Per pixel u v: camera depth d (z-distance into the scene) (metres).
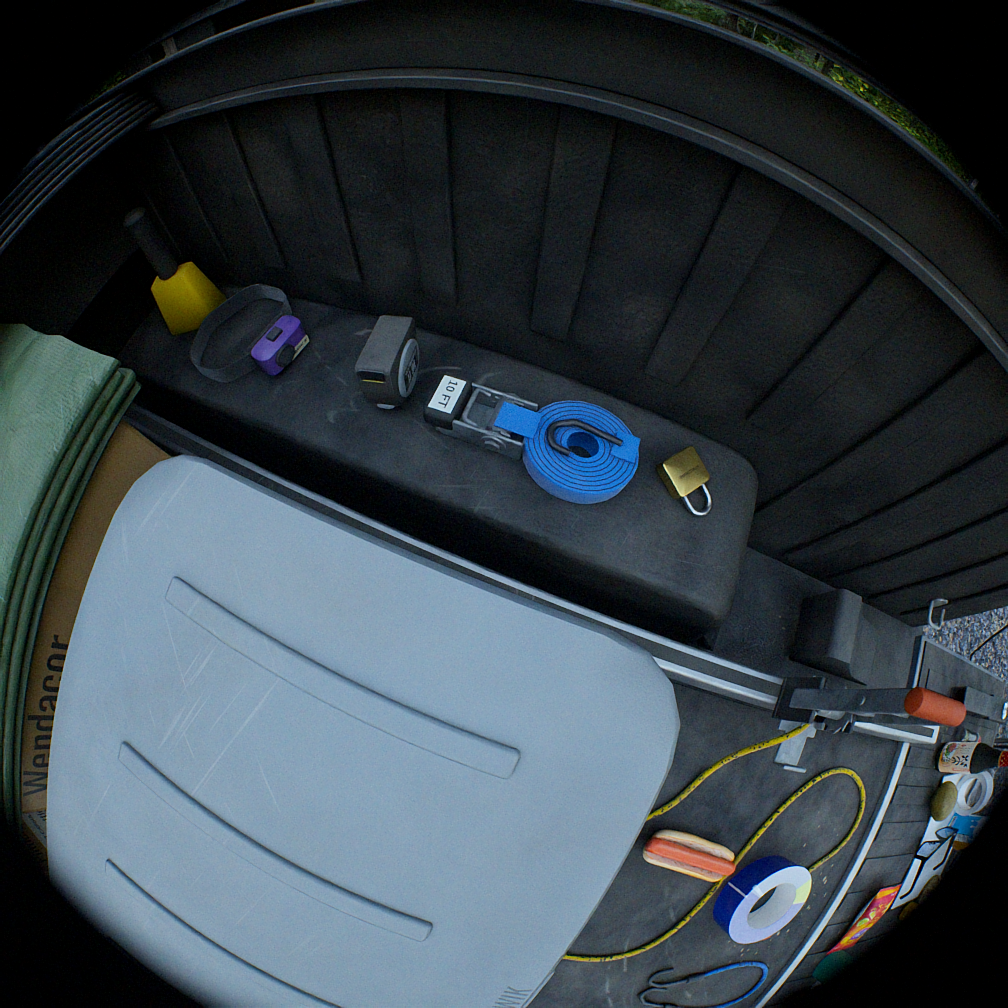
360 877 0.147
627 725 0.170
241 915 0.129
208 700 0.171
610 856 0.149
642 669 0.178
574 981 0.299
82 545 0.221
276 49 0.140
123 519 0.192
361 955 0.128
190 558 0.193
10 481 0.143
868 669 0.505
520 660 0.179
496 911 0.143
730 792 0.391
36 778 0.159
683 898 0.343
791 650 0.534
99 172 0.246
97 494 0.227
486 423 0.394
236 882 0.137
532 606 0.188
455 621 0.183
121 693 0.166
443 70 0.155
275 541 0.191
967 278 0.113
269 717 0.171
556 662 0.179
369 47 0.144
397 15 0.120
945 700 0.169
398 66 0.158
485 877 0.150
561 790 0.166
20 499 0.141
